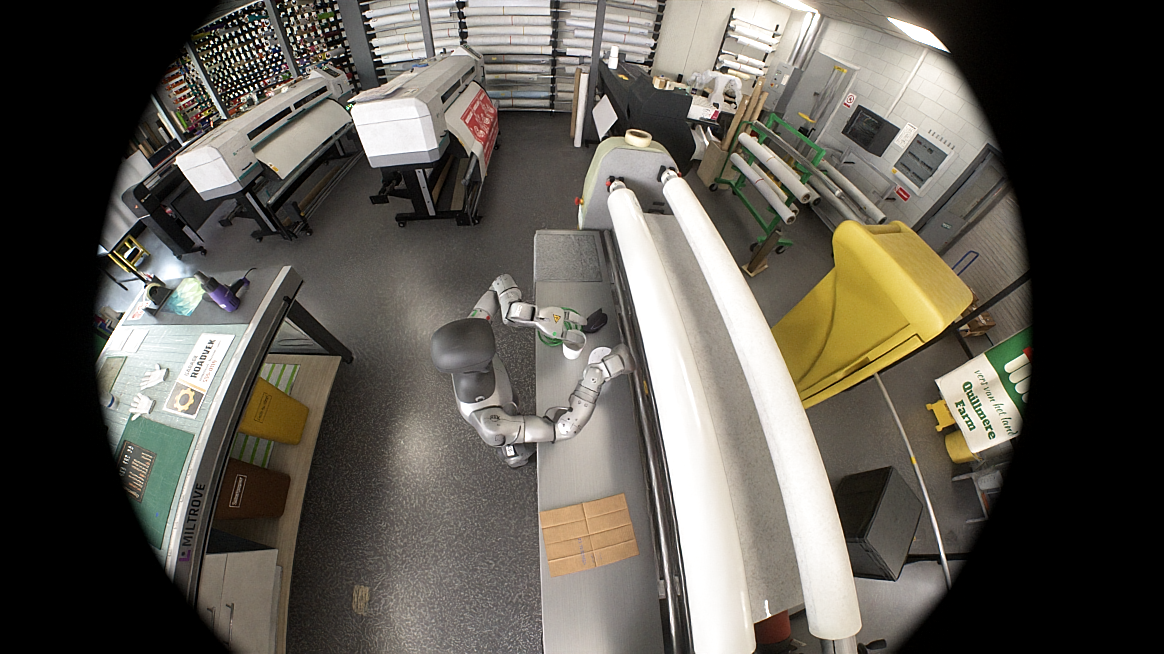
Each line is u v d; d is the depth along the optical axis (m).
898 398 1.900
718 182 3.386
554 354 0.989
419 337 1.987
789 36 3.291
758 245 2.673
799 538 0.409
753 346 0.622
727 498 0.477
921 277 0.853
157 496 0.496
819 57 2.411
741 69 3.934
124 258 1.929
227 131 1.493
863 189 2.795
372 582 1.108
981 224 2.522
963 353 2.297
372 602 1.049
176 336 0.860
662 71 4.261
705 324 0.849
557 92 4.595
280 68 3.081
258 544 0.874
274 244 2.487
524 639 1.042
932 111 1.656
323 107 2.583
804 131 2.979
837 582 0.322
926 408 1.838
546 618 0.552
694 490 0.492
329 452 1.465
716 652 0.323
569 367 0.965
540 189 3.178
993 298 0.841
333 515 1.268
